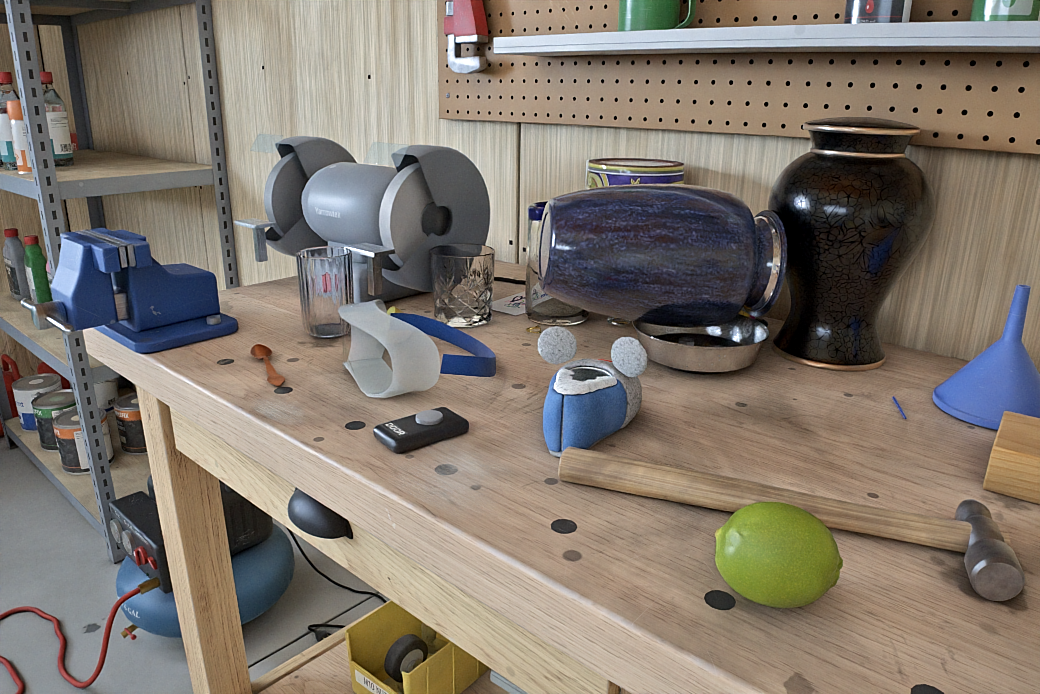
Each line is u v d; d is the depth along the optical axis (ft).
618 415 2.071
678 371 2.641
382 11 4.514
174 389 2.603
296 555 6.495
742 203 2.545
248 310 3.302
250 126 5.851
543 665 1.869
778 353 2.819
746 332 2.801
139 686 4.986
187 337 2.834
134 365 2.827
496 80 3.939
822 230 2.480
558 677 1.841
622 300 2.513
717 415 2.283
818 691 1.215
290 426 2.171
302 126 5.370
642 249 2.423
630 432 2.163
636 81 3.383
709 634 1.350
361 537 2.326
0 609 5.678
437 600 2.123
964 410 2.246
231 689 3.807
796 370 2.663
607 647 1.429
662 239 2.423
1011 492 1.809
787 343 2.790
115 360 2.968
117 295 2.794
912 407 2.353
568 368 2.159
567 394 1.944
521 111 3.876
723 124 3.154
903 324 2.928
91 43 7.627
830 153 2.521
